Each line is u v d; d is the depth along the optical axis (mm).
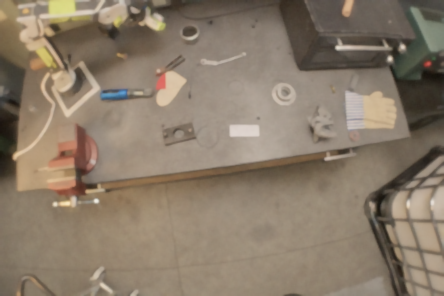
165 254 1687
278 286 1650
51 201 1736
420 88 1104
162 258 1680
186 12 1041
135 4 672
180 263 1676
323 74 989
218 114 947
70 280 1616
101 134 926
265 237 1721
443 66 909
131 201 1755
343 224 1741
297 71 988
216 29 1022
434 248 1083
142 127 934
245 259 1689
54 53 668
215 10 1044
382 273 1659
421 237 1186
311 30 776
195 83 971
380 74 999
